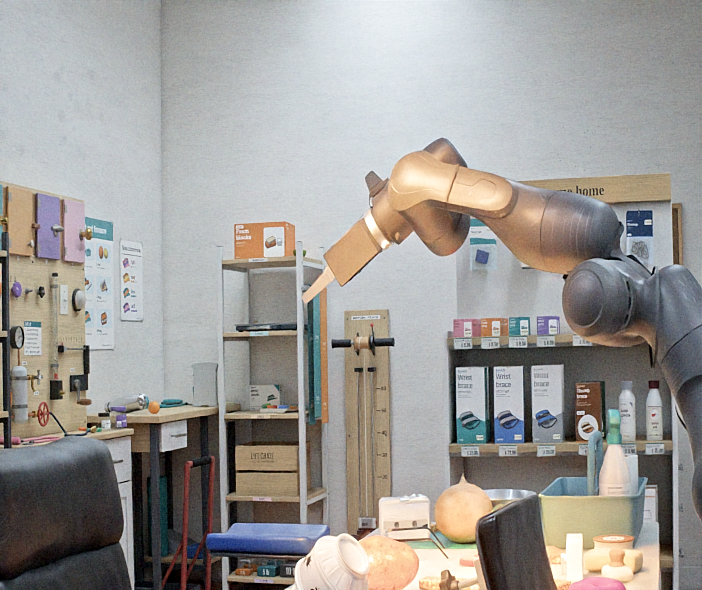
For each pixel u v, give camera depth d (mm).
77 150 5735
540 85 6088
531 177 6094
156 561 5474
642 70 5929
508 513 1586
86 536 2040
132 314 6309
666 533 3948
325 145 6436
